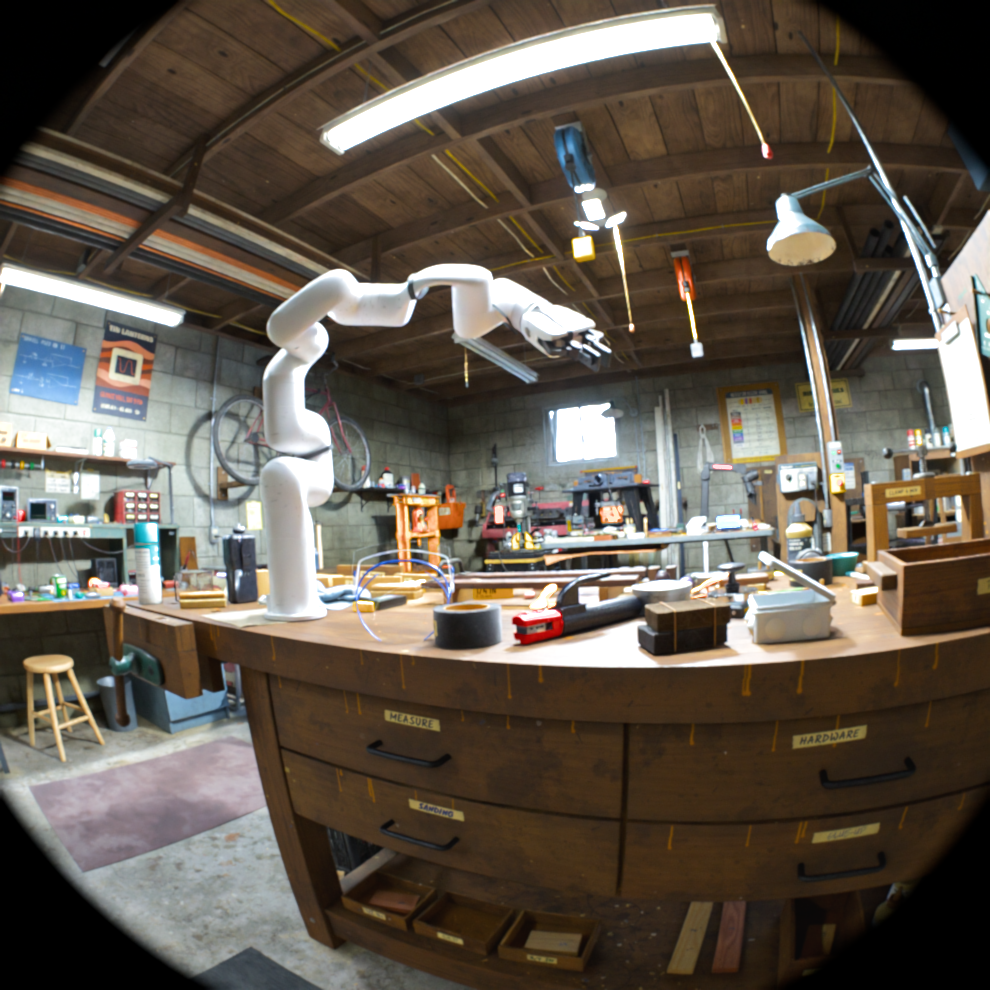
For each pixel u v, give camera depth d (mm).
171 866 1018
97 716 2099
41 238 1731
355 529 4622
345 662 712
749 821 516
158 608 998
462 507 5845
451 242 2785
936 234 1632
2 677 1621
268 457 3747
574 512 3897
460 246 2838
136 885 857
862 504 3240
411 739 724
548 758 632
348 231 2540
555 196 2177
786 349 4379
